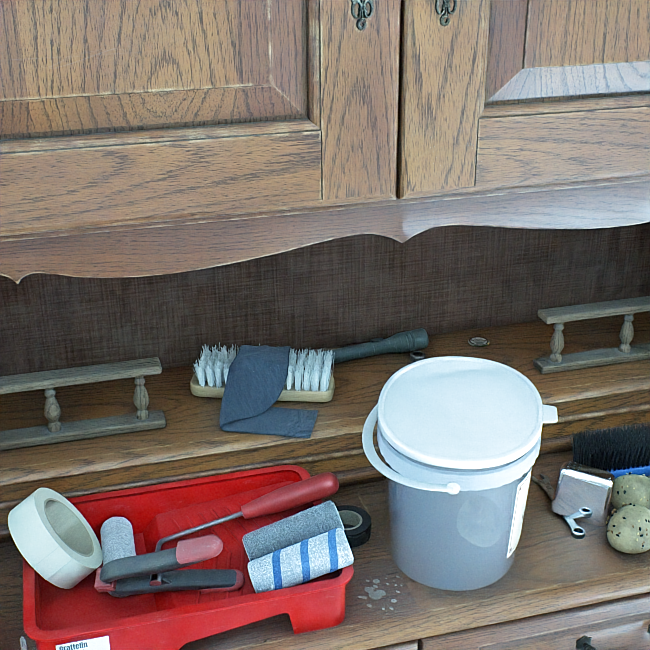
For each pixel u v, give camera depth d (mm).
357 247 1452
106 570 1088
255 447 1269
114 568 1083
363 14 943
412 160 1016
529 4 985
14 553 1222
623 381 1404
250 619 1068
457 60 986
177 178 959
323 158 990
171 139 945
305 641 1083
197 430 1291
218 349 1459
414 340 1476
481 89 1008
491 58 1008
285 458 1305
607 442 1344
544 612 1147
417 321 1529
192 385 1366
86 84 904
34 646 1078
